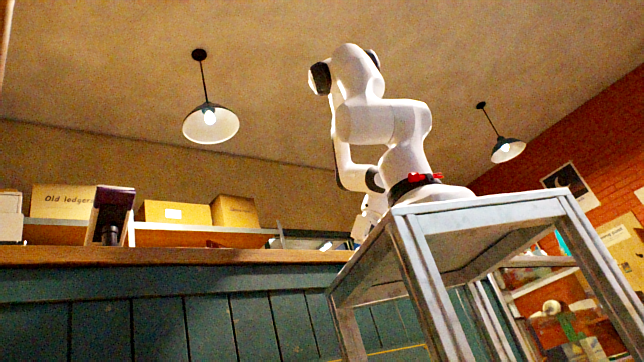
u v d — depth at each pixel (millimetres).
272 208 3914
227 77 3187
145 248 892
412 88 3870
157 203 2850
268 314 998
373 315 1179
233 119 2699
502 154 4237
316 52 3208
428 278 637
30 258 762
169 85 3105
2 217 955
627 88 4597
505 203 761
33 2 2356
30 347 713
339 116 1007
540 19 3530
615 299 712
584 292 4667
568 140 5014
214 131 2771
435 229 684
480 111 4489
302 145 4176
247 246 3373
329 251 1184
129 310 832
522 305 5229
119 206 1001
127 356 786
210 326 904
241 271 1010
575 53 4055
